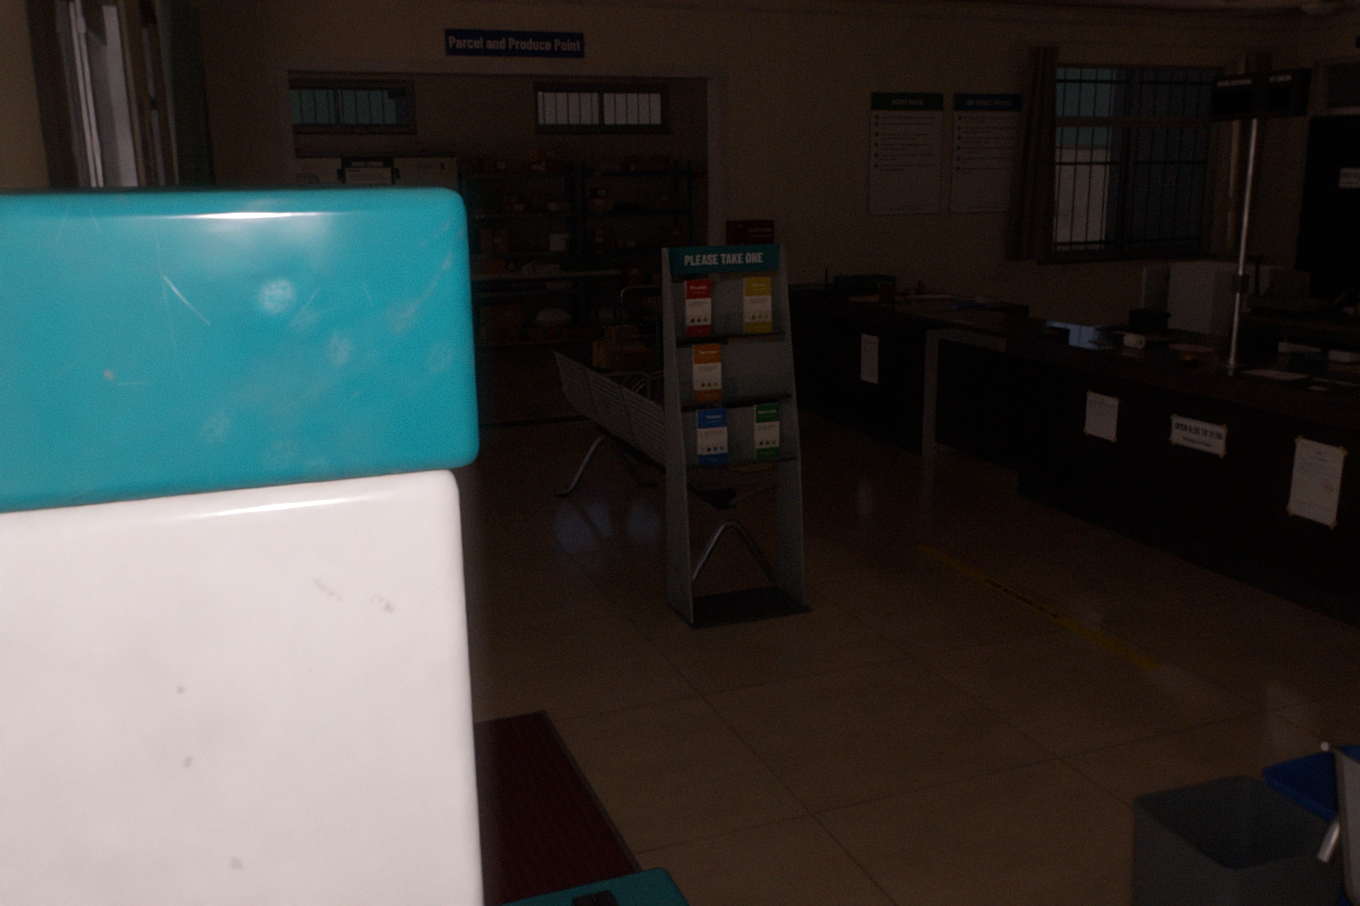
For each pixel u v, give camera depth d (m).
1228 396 4.669
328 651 0.596
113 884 0.581
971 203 8.959
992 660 4.114
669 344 4.375
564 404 8.808
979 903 2.753
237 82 6.979
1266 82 4.574
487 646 4.295
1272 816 2.263
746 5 8.002
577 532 5.650
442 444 0.584
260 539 0.572
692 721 3.686
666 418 4.485
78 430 0.523
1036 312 9.399
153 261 0.520
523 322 12.589
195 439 0.542
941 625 4.436
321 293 0.548
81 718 0.559
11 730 0.549
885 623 4.463
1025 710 3.730
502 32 7.456
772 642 4.297
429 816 0.635
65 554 0.542
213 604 0.570
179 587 0.563
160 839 0.585
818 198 8.500
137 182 3.277
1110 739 3.534
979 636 4.327
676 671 4.058
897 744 3.521
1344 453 4.336
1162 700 3.788
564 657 4.188
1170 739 3.529
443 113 11.839
